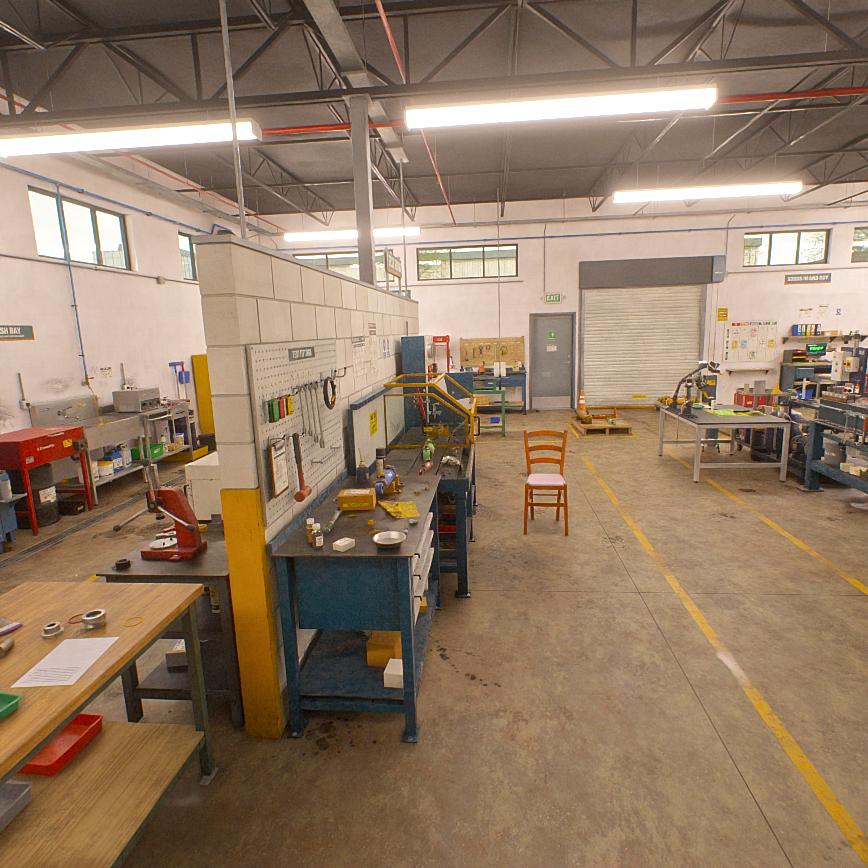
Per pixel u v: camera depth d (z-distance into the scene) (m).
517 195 11.180
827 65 4.252
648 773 2.281
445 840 2.012
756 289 11.431
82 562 4.648
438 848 1.982
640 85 6.178
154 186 7.634
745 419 6.345
